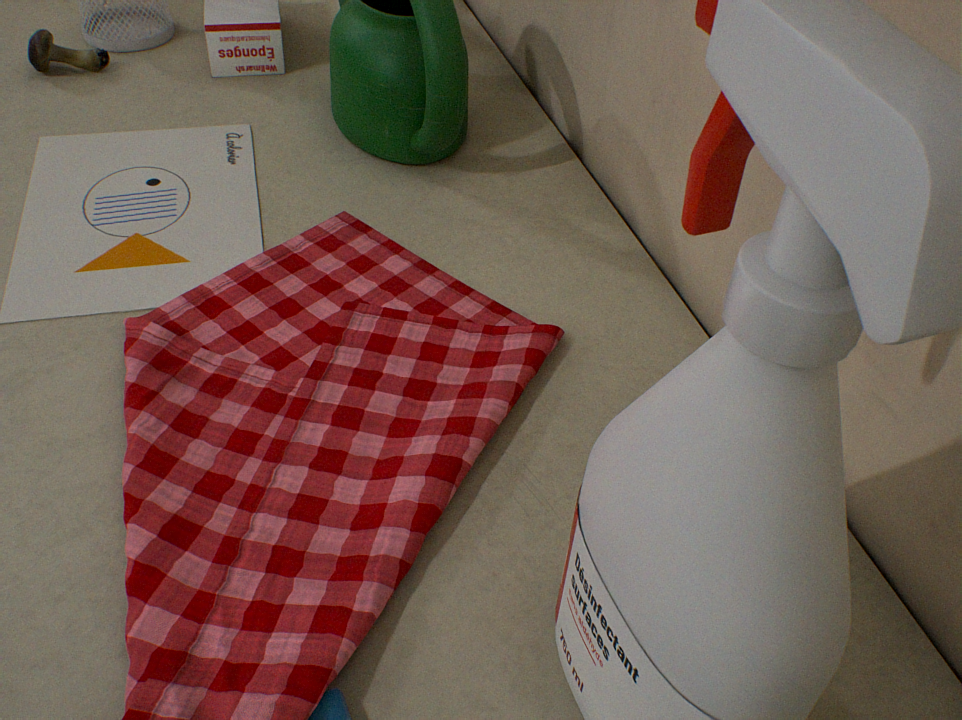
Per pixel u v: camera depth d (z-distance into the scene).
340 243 0.582
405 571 0.398
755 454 0.237
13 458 0.441
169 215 0.594
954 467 0.372
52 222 0.581
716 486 0.246
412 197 0.629
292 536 0.413
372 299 0.543
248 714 0.335
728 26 0.212
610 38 0.607
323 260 0.568
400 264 0.570
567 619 0.352
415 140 0.630
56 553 0.403
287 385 0.484
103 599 0.388
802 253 0.209
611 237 0.608
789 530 0.241
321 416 0.468
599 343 0.528
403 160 0.652
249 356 0.501
